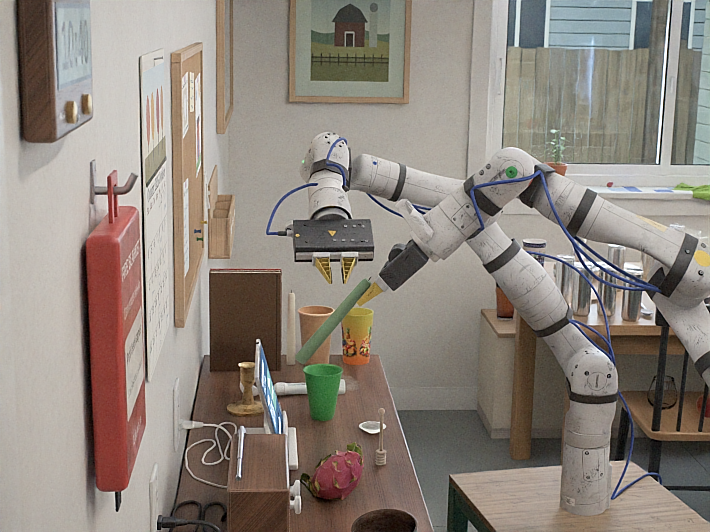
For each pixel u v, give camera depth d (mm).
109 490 1062
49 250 876
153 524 1626
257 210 4736
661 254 1748
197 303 2680
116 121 1255
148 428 1602
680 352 3606
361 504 2027
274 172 4708
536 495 2441
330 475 2006
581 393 2293
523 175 1754
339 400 2565
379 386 2666
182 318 2025
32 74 762
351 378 2720
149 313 1545
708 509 4019
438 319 4890
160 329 1698
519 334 4321
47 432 871
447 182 2188
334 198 2014
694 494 4143
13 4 750
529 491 2460
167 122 1878
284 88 4638
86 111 882
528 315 2280
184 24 2239
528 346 4333
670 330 3520
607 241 1775
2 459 650
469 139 4718
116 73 1253
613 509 2379
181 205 1982
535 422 4626
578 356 2321
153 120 1601
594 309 3685
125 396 1051
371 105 4677
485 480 2514
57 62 772
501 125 4883
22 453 783
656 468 3485
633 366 4604
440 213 1800
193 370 2548
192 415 2521
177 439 2034
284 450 1904
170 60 1929
